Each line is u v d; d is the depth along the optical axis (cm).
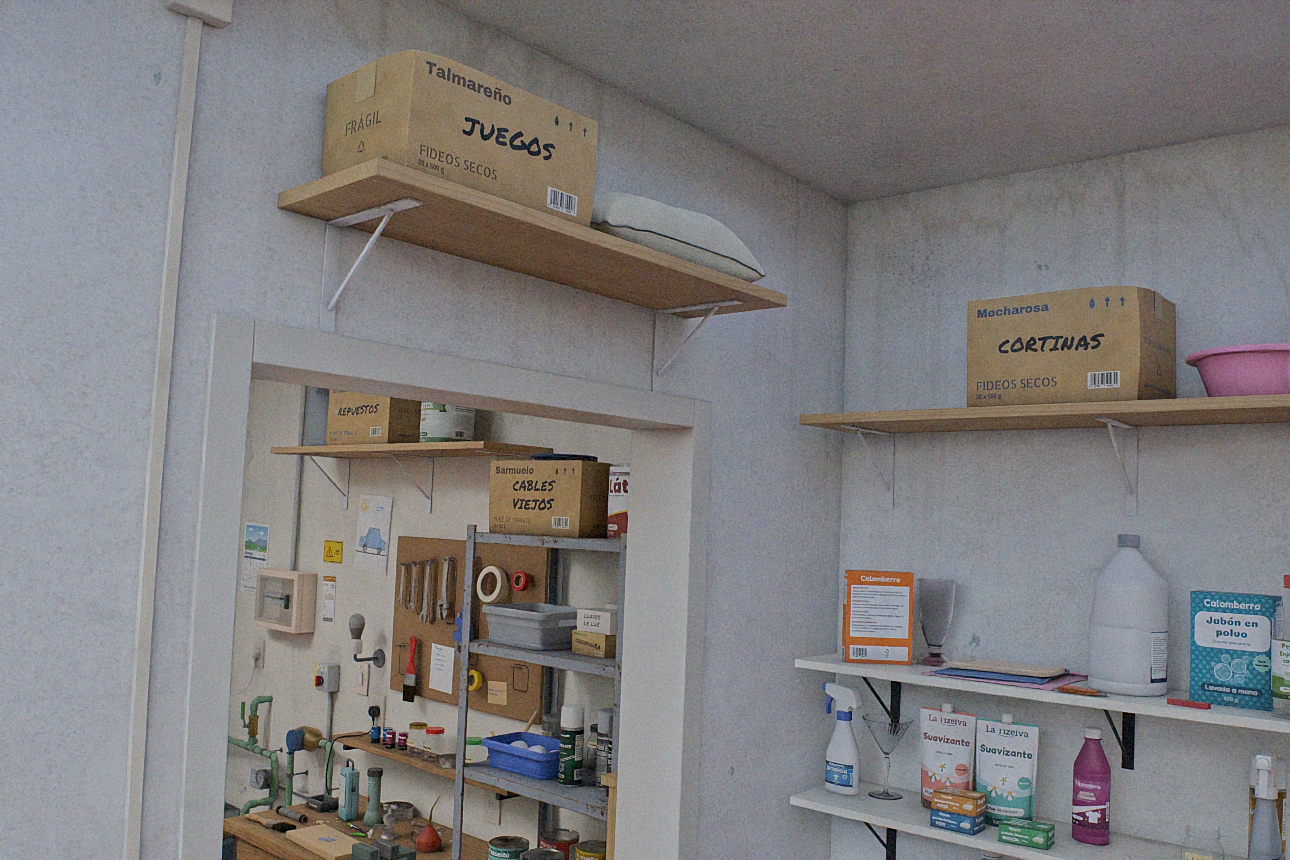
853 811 214.7
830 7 159.1
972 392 206.8
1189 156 205.4
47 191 118.1
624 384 193.5
